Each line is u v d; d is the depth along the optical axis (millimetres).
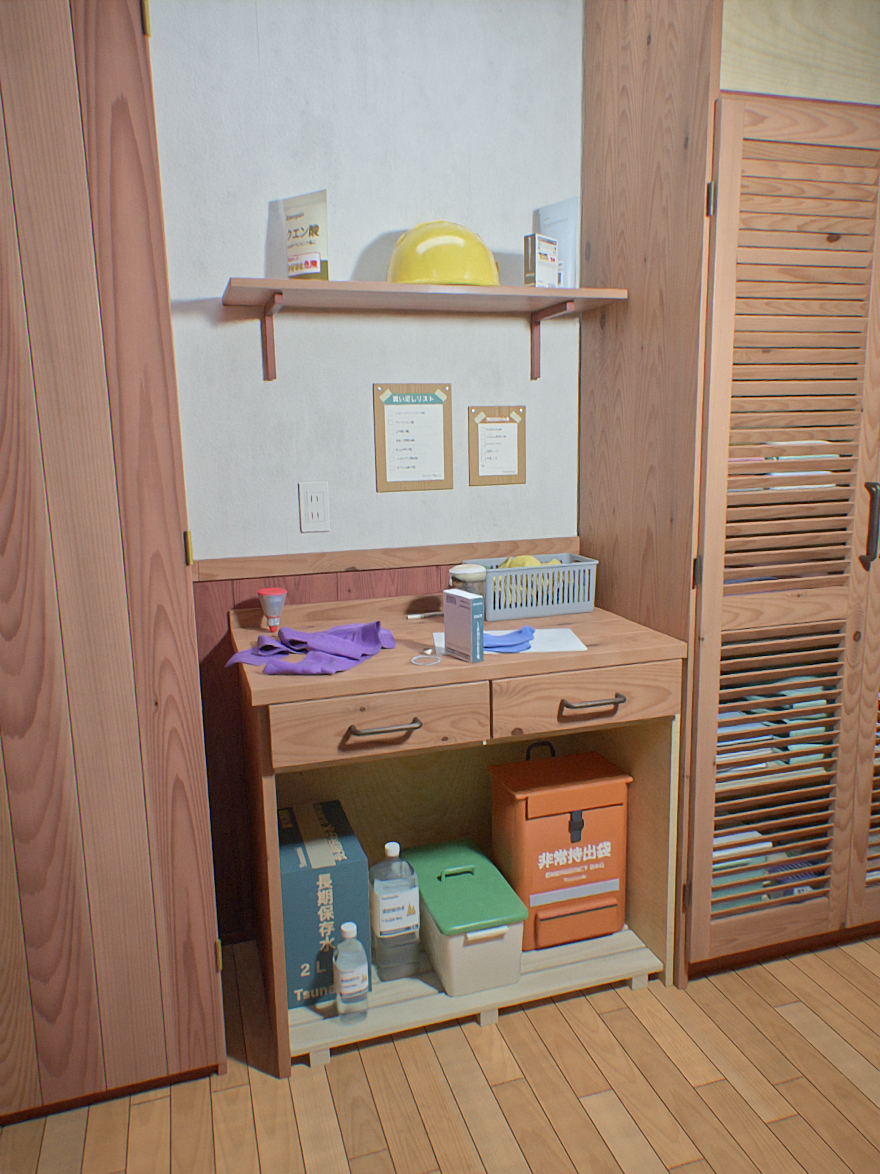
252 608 2061
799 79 1720
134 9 1372
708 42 1625
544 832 2006
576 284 2184
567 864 2040
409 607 2176
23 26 1332
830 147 1706
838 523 1874
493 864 2105
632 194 1914
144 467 1490
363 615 2143
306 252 1852
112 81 1379
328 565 2095
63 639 1498
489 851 2351
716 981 2011
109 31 1367
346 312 2024
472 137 2044
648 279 1876
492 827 2143
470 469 2175
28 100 1350
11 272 1381
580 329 2207
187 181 1876
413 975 1980
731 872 1947
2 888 1539
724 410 1732
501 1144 1570
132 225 1422
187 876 1637
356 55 1936
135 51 1382
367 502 2116
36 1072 1614
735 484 1779
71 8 1347
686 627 1834
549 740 2349
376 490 2117
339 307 1995
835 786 1990
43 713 1509
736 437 1761
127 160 1404
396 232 2027
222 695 2081
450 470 2160
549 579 2089
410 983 1941
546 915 2022
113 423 1463
